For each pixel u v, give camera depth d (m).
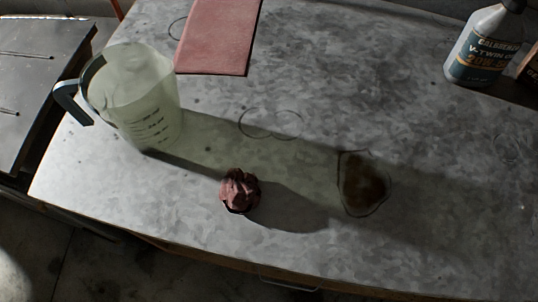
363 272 0.520
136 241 1.223
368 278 0.516
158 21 0.731
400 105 0.636
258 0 0.747
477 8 0.680
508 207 0.552
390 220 0.552
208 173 0.589
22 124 0.628
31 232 1.437
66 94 0.502
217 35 0.705
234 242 0.542
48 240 1.424
